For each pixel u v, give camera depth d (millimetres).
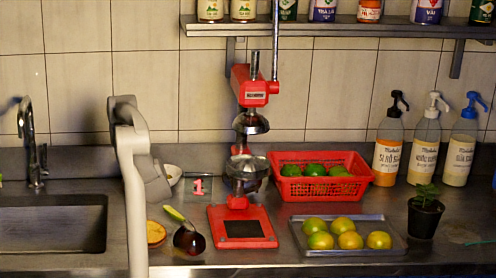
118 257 1830
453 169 2102
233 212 1975
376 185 2151
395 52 2021
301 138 2178
